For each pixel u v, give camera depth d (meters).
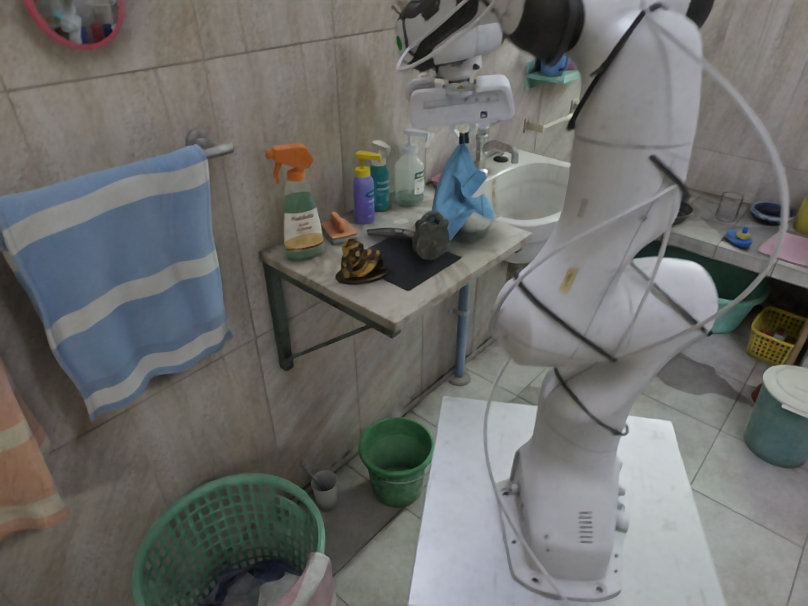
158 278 0.945
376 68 1.282
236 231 1.153
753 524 1.640
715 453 1.858
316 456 1.670
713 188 2.501
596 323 0.578
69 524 1.104
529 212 1.761
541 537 0.704
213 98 1.007
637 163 0.509
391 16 1.258
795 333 2.414
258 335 1.308
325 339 1.502
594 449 0.690
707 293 0.613
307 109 1.177
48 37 0.788
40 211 0.774
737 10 2.173
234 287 1.202
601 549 0.694
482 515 0.803
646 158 0.506
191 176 0.927
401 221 1.341
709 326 0.625
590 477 0.714
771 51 2.160
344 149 1.300
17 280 0.870
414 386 1.971
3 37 0.751
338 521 1.628
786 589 1.483
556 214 1.435
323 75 1.175
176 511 1.258
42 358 0.944
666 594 0.712
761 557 1.555
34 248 0.788
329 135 1.249
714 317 0.507
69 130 0.849
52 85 0.812
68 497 1.080
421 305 1.053
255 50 1.036
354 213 1.327
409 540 1.581
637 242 0.543
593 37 0.512
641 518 0.802
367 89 1.285
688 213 2.285
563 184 1.744
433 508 0.811
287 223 1.139
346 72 1.220
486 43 0.897
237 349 1.274
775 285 2.507
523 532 0.759
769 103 2.233
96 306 0.877
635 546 0.766
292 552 1.417
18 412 0.829
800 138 2.217
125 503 1.190
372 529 1.608
